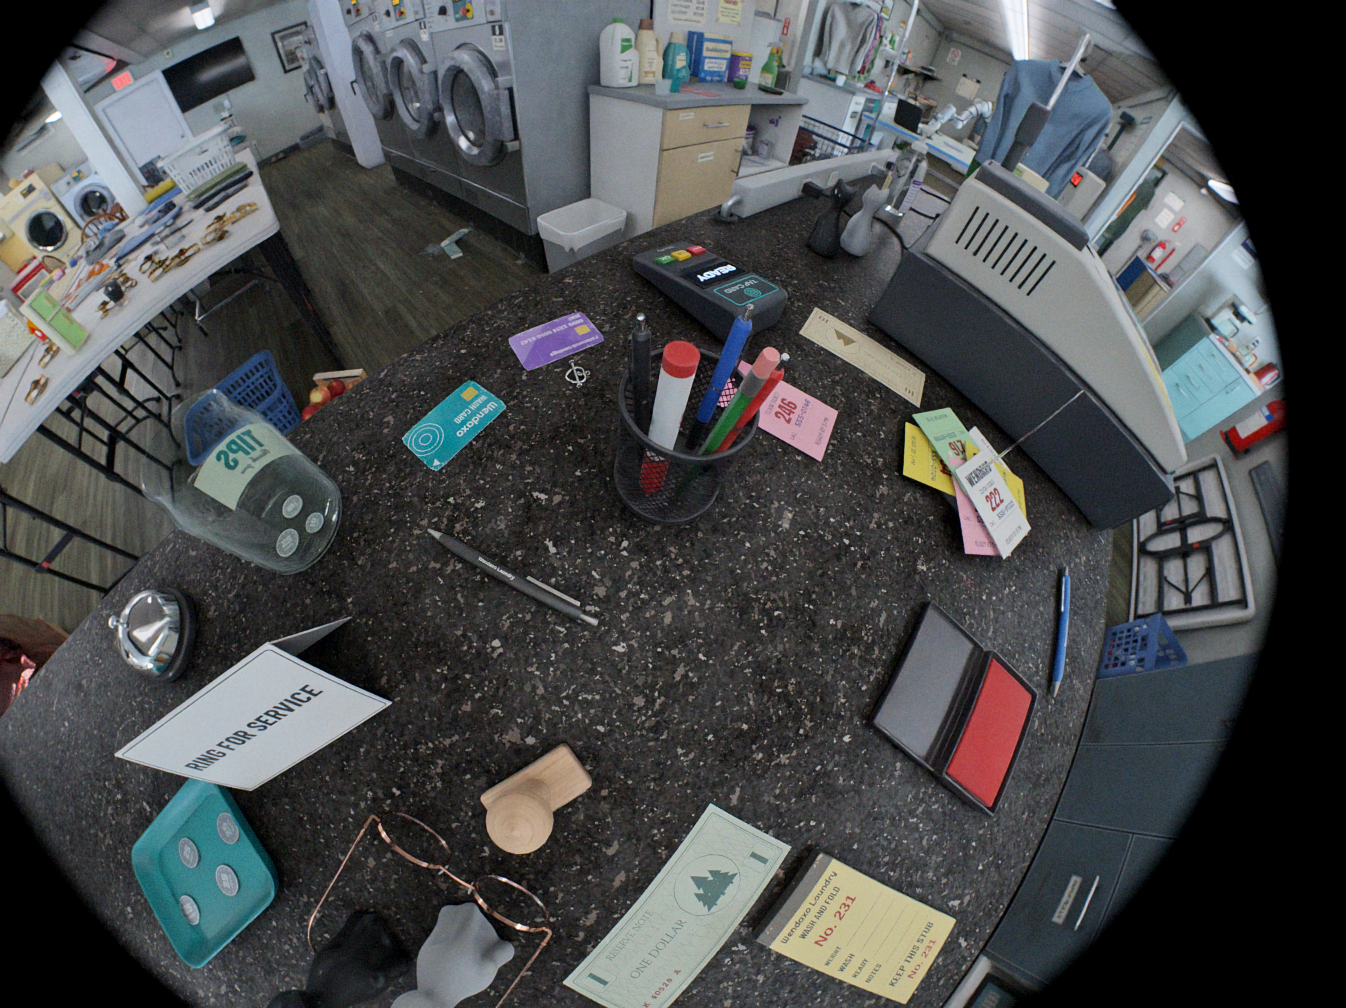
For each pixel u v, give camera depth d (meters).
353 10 1.329
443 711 0.212
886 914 0.128
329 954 0.093
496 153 1.418
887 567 0.260
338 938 0.108
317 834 0.159
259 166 4.070
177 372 1.657
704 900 0.153
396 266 2.021
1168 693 0.454
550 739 0.207
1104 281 0.196
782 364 0.169
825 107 2.612
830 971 0.112
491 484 0.293
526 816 0.131
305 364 1.623
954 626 0.229
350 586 0.249
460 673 0.225
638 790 0.192
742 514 0.283
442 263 2.010
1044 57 1.933
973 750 0.173
